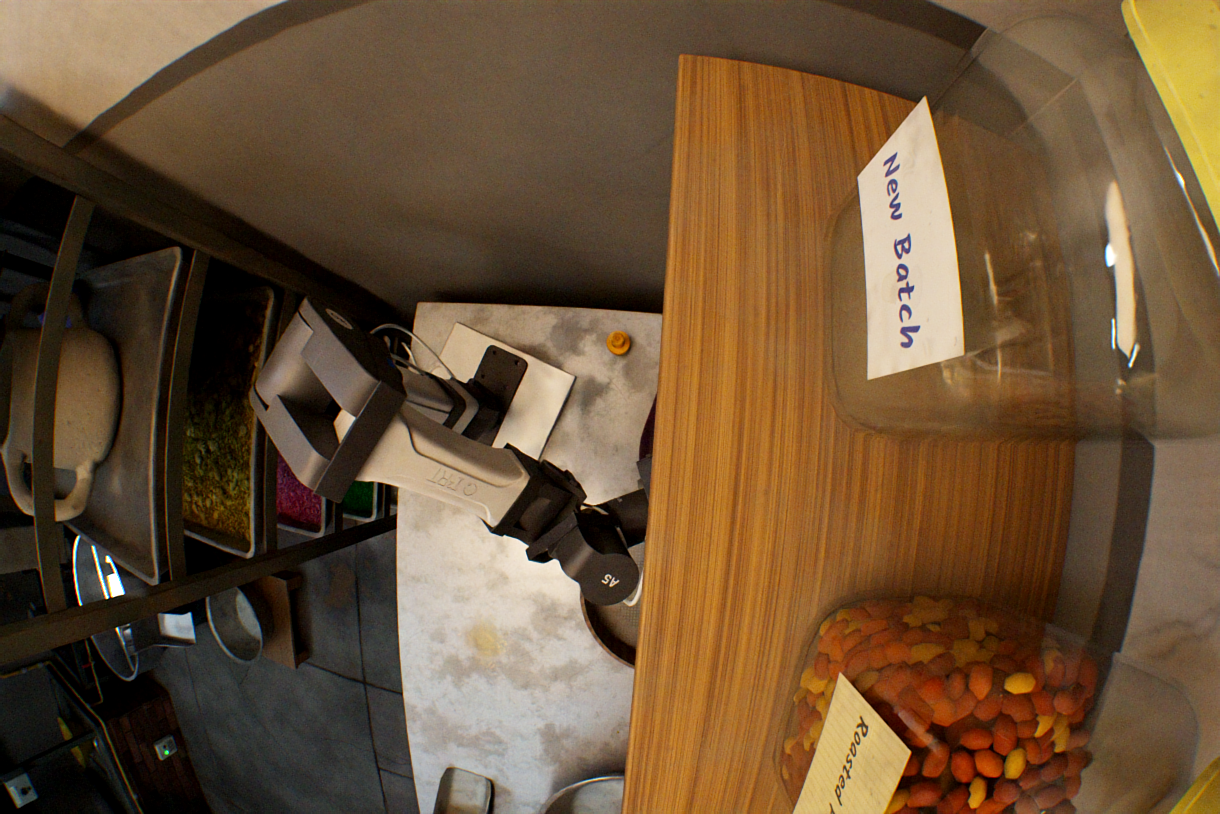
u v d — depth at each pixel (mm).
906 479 169
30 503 195
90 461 303
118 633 846
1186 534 91
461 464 330
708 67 182
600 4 179
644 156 328
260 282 648
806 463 170
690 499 169
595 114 277
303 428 249
